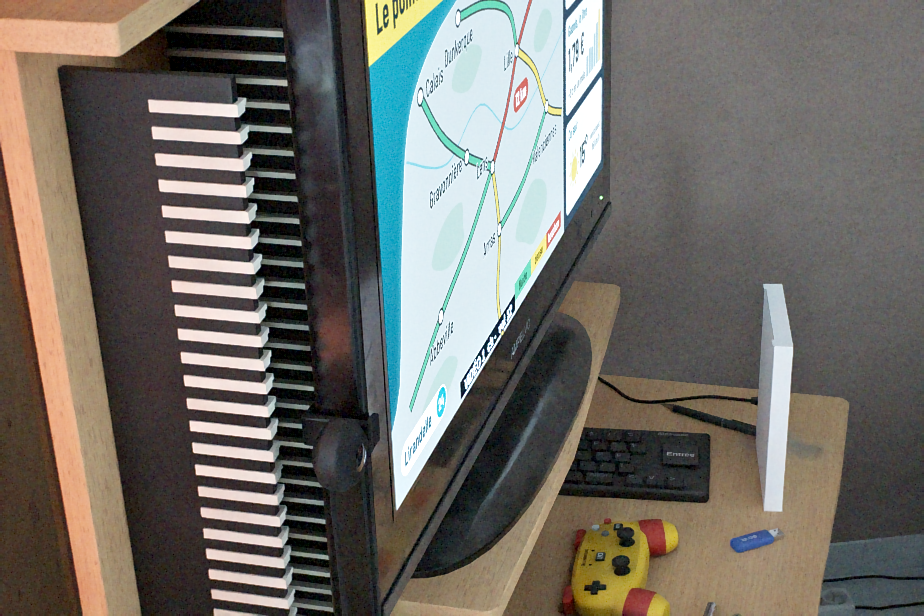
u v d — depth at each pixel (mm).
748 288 2561
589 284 1830
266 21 1097
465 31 1220
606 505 1710
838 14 2372
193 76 955
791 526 1665
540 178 1501
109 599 1112
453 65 1200
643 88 2384
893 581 2822
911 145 2485
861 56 2407
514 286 1449
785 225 2519
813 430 1833
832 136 2460
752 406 1886
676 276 2534
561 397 1574
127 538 1132
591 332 1724
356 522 1137
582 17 1598
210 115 962
